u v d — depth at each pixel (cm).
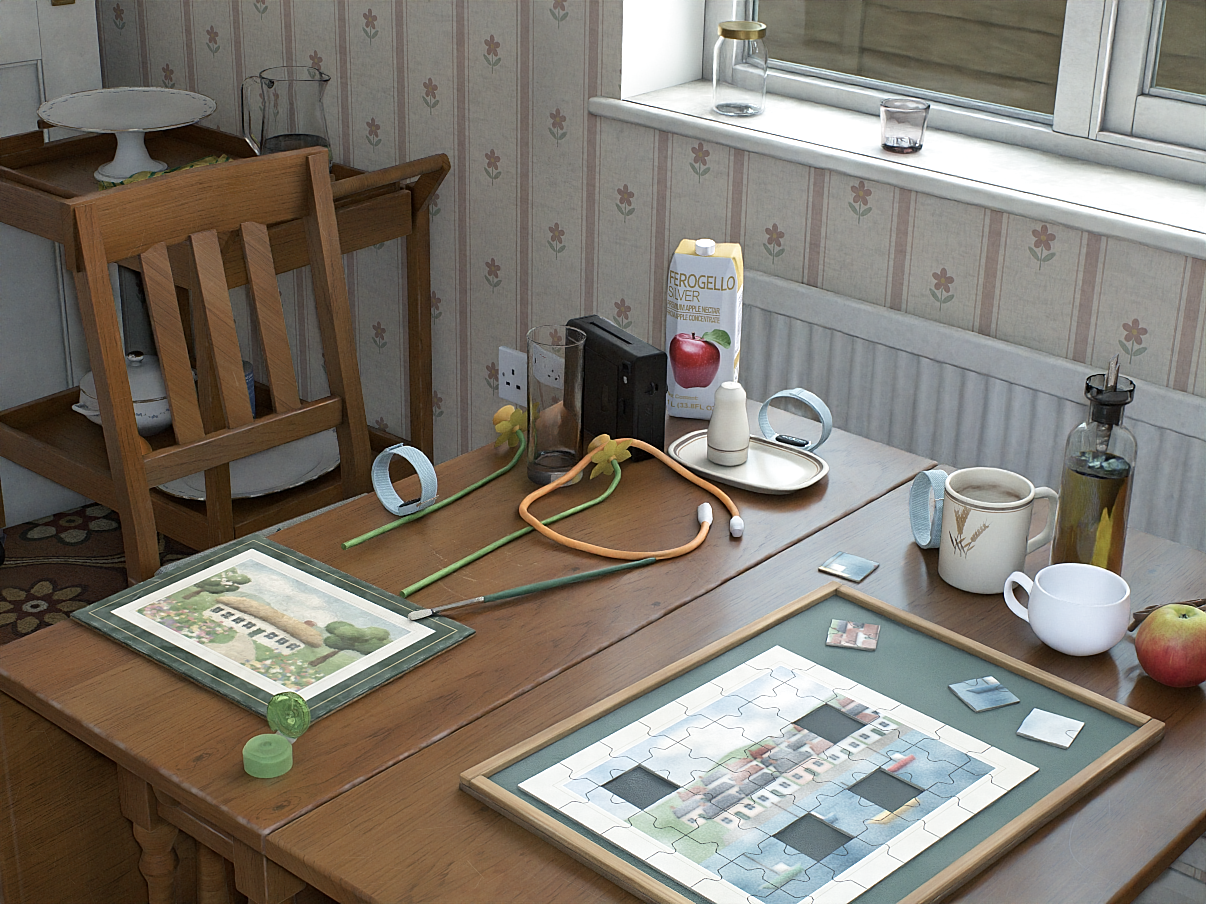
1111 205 229.4
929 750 153.0
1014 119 255.2
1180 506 226.2
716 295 208.1
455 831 143.5
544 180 287.5
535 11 278.7
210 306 245.7
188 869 192.8
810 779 148.9
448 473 201.1
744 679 162.4
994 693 161.1
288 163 249.4
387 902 135.6
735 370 213.6
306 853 140.6
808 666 164.5
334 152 317.5
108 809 182.4
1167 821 146.5
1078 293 233.5
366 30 303.6
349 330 258.5
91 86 333.4
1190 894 246.9
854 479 201.6
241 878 160.4
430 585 178.5
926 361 244.0
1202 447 222.0
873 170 244.4
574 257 288.1
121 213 234.3
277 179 249.2
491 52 286.9
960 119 258.1
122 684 161.6
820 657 166.5
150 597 174.3
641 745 152.8
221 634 168.5
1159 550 188.0
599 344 204.5
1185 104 238.9
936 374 244.3
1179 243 219.6
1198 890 246.3
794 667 164.3
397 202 298.2
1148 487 228.8
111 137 327.2
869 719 157.0
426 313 309.3
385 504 192.5
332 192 278.7
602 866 138.5
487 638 169.8
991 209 238.1
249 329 347.5
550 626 171.9
